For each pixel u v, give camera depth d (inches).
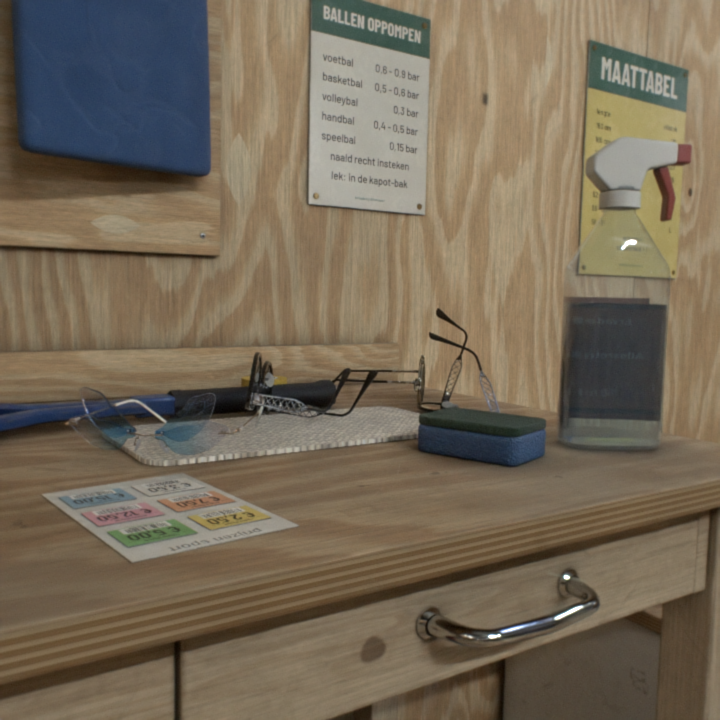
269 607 14.21
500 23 48.19
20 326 33.97
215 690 15.30
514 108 49.50
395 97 43.96
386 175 44.09
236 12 38.33
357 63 42.33
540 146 51.13
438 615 18.18
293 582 14.46
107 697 14.15
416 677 18.31
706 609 25.29
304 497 19.36
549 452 25.63
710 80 61.16
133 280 36.61
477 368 49.70
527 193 50.84
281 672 16.14
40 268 34.22
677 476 22.57
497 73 48.42
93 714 14.02
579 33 52.27
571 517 18.84
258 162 39.72
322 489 20.18
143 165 33.58
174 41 34.06
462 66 46.77
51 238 33.93
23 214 33.20
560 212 52.78
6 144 32.59
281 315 41.27
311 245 41.93
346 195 42.69
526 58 49.71
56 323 34.81
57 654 12.10
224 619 13.71
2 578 13.58
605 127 54.32
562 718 48.45
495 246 49.64
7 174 32.71
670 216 26.18
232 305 39.61
